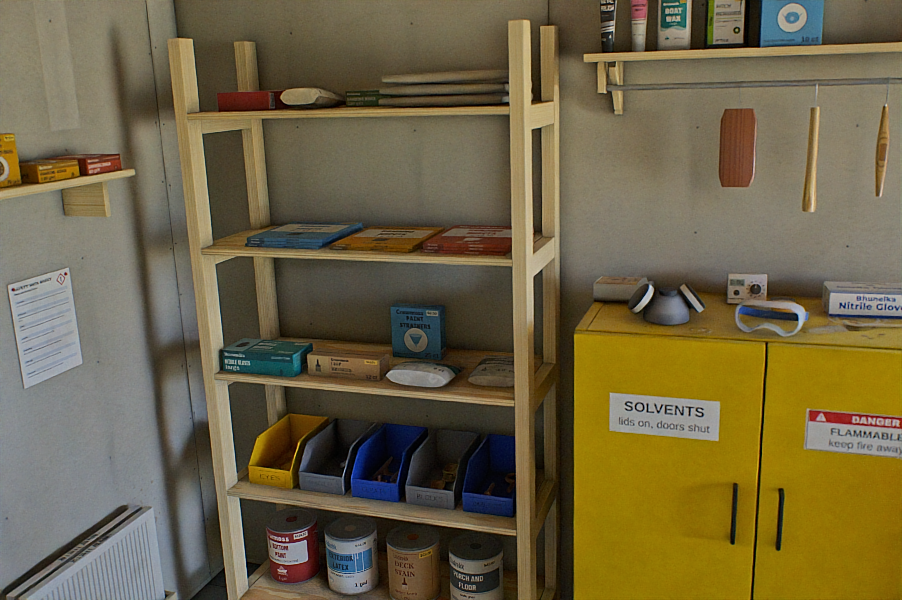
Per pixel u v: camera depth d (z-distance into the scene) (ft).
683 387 6.886
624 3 7.788
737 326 7.062
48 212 7.710
